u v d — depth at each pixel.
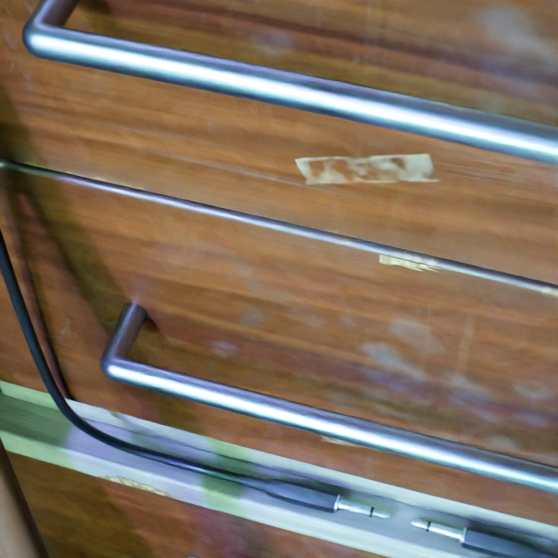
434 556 0.696
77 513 0.828
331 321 0.546
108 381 0.657
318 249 0.506
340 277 0.517
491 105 0.411
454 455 0.533
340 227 0.490
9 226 0.564
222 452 0.727
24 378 0.686
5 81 0.480
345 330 0.548
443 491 0.642
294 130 0.452
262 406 0.550
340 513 0.708
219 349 0.595
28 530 0.536
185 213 0.514
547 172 0.429
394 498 0.707
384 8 0.392
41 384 0.686
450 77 0.407
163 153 0.487
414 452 0.537
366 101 0.376
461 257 0.482
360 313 0.534
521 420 0.563
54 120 0.491
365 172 0.459
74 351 0.642
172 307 0.577
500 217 0.456
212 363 0.607
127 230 0.538
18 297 0.585
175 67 0.388
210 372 0.615
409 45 0.401
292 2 0.402
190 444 0.731
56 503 0.826
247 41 0.423
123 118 0.477
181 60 0.388
